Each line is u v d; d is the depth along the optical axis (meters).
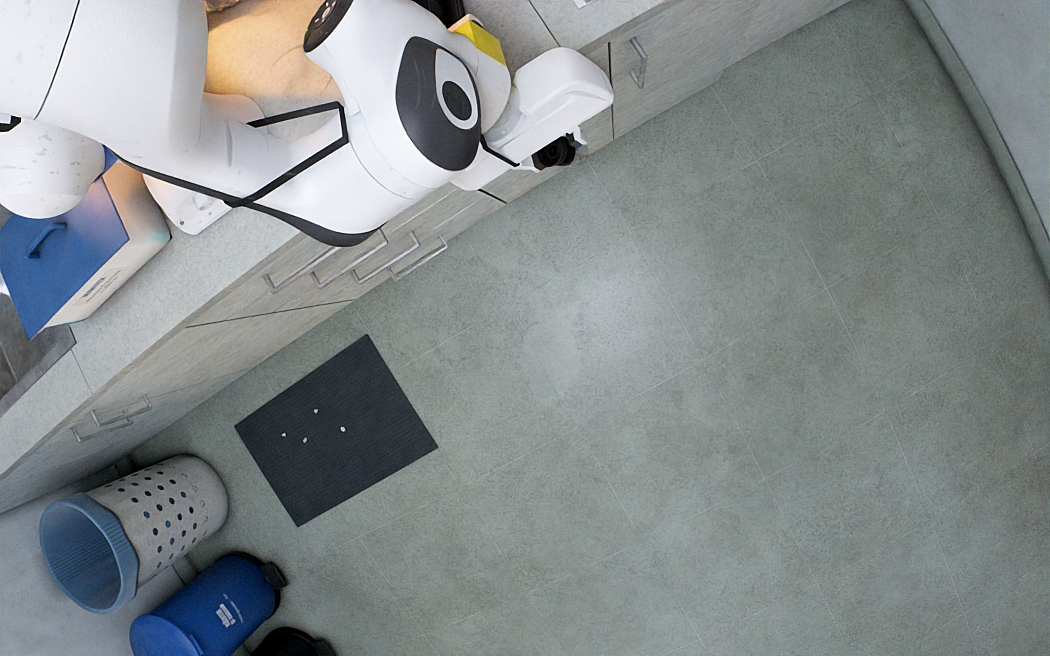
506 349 1.711
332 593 1.901
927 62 1.425
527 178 1.395
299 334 1.668
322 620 1.922
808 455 1.600
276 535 1.911
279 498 1.888
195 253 0.850
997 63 1.203
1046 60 1.034
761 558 1.652
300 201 0.451
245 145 0.408
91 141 0.513
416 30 0.436
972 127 1.422
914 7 1.385
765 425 1.613
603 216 1.627
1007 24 1.092
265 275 0.952
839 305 1.545
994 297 1.461
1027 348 1.455
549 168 1.419
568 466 1.717
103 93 0.246
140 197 0.814
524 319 1.693
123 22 0.231
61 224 0.742
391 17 0.418
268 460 1.879
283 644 1.850
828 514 1.607
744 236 1.570
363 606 1.886
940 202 1.464
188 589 1.669
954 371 1.503
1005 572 1.523
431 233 1.395
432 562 1.823
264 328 1.328
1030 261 1.429
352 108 0.415
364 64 0.405
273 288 0.954
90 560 1.581
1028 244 1.425
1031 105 1.163
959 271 1.473
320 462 1.846
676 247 1.604
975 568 1.541
